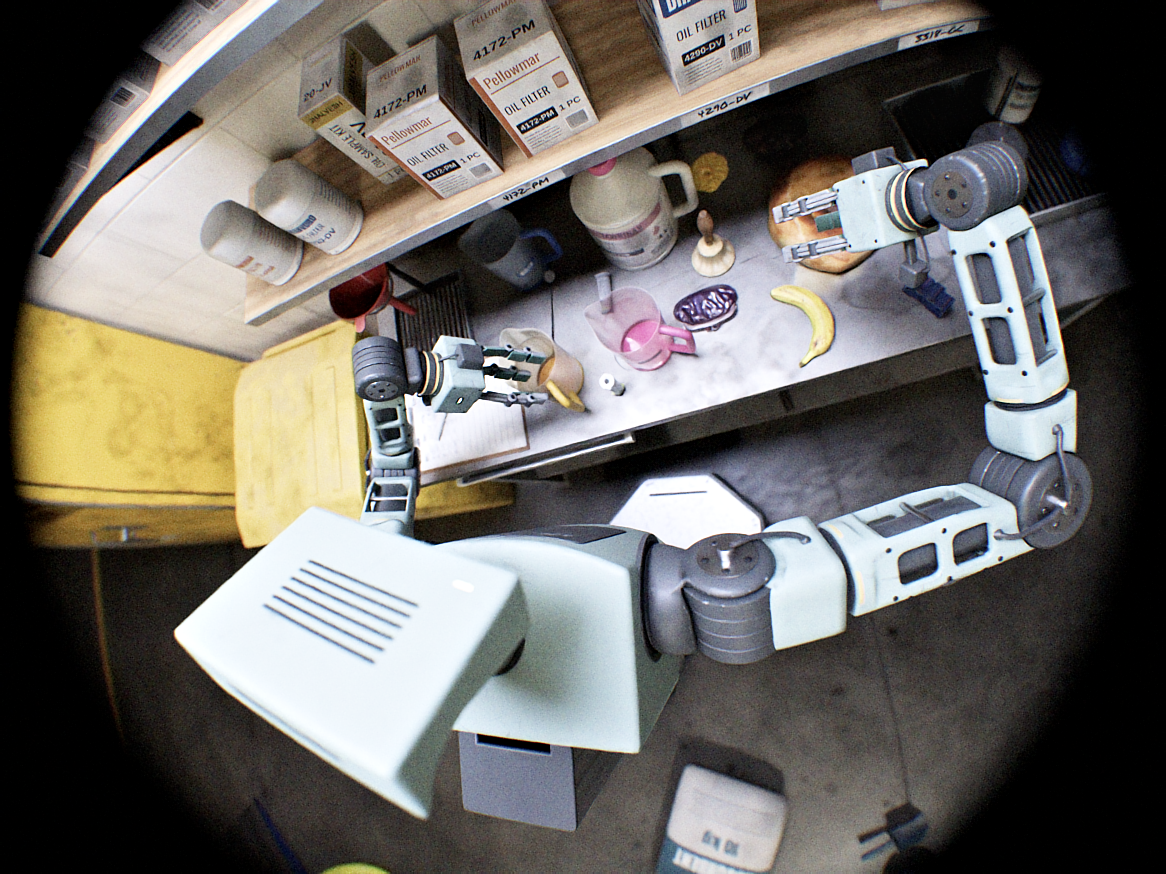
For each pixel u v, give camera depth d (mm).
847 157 841
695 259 943
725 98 560
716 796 1474
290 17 364
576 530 588
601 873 1656
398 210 715
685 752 1635
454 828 1888
